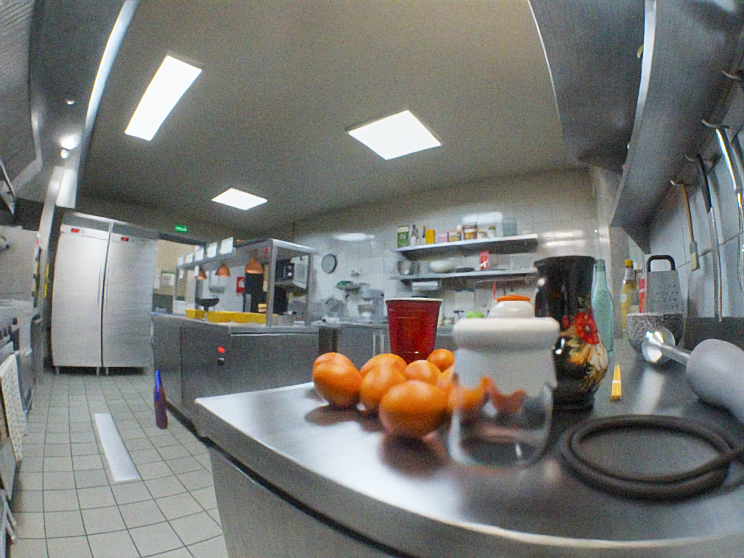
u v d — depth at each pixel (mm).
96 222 2771
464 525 101
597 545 67
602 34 422
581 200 2538
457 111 2014
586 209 2505
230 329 1461
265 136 2399
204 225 4816
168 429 1882
